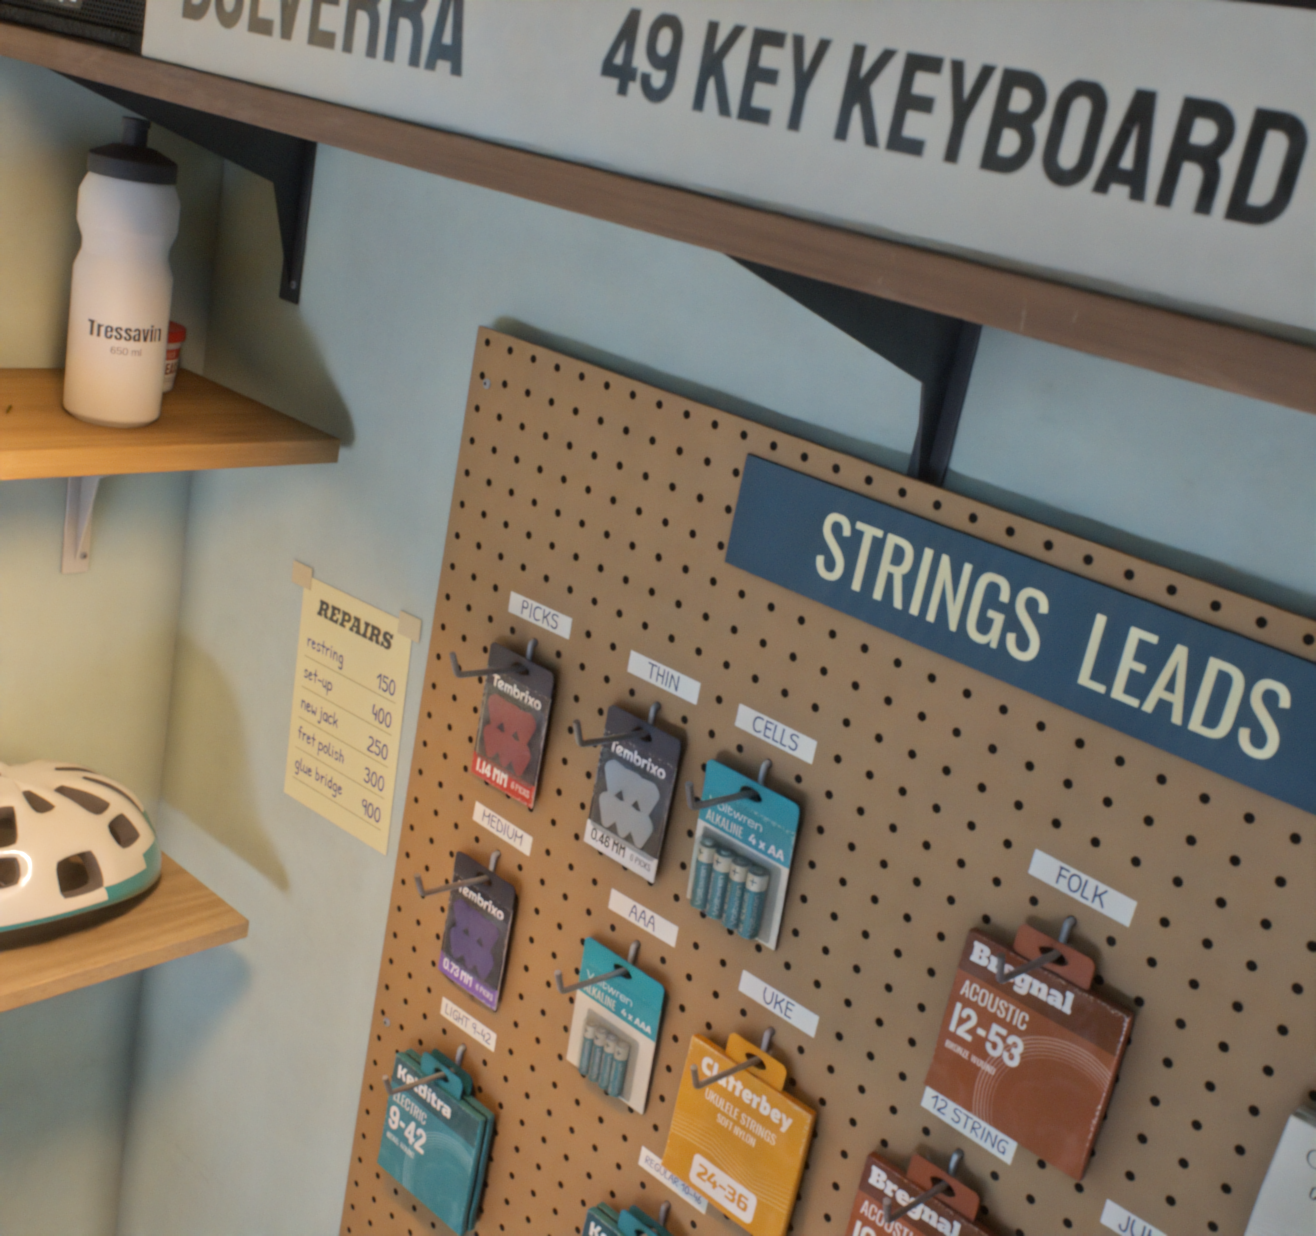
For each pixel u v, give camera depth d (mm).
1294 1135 824
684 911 1126
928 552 957
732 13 686
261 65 906
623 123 733
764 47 677
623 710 1131
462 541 1241
